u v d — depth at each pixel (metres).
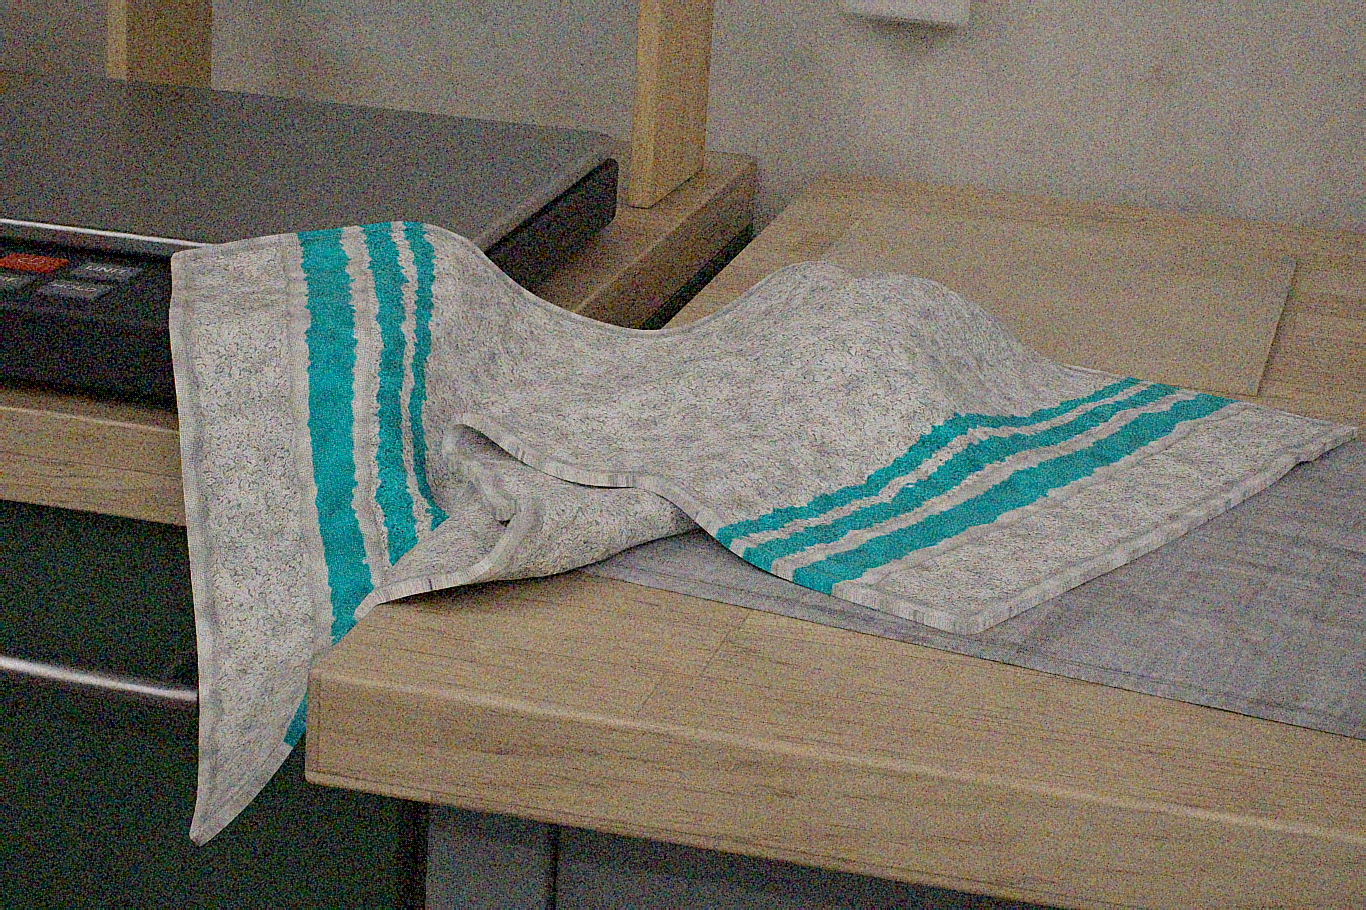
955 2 1.523
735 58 1.601
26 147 1.291
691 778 0.840
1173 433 1.125
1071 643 0.919
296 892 1.140
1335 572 1.000
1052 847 0.819
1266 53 1.531
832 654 0.899
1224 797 0.815
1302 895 0.805
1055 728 0.854
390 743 0.861
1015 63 1.564
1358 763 0.844
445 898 0.906
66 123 1.345
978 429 1.075
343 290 1.101
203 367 1.065
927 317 1.124
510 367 1.141
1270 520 1.050
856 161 1.601
